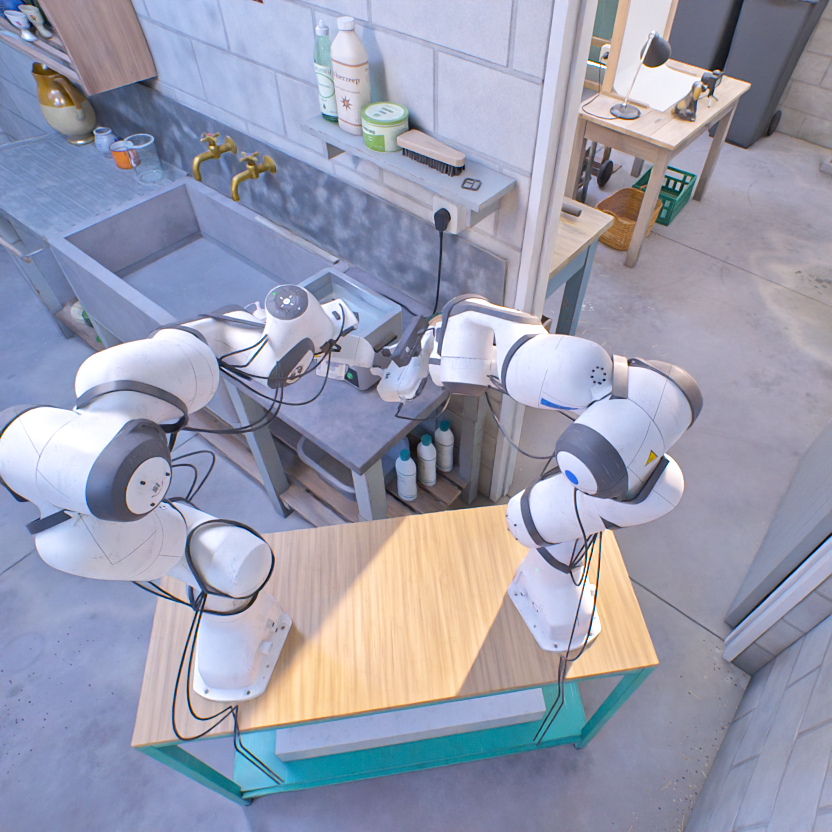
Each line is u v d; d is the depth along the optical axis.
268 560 0.961
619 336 3.114
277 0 1.514
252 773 1.627
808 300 3.394
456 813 1.714
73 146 2.435
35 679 1.894
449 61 1.310
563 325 2.634
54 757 1.763
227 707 1.101
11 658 1.933
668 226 3.835
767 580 1.855
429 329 1.158
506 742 1.711
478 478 2.318
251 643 1.123
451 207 1.501
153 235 2.278
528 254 1.497
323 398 1.597
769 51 4.105
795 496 2.199
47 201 2.161
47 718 1.826
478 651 1.215
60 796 1.707
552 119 1.243
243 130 1.945
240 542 0.936
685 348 3.076
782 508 2.328
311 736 1.607
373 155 1.423
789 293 3.428
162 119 2.200
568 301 2.532
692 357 3.033
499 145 1.361
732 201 4.084
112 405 0.692
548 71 1.182
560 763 1.812
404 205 1.679
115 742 1.789
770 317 3.275
